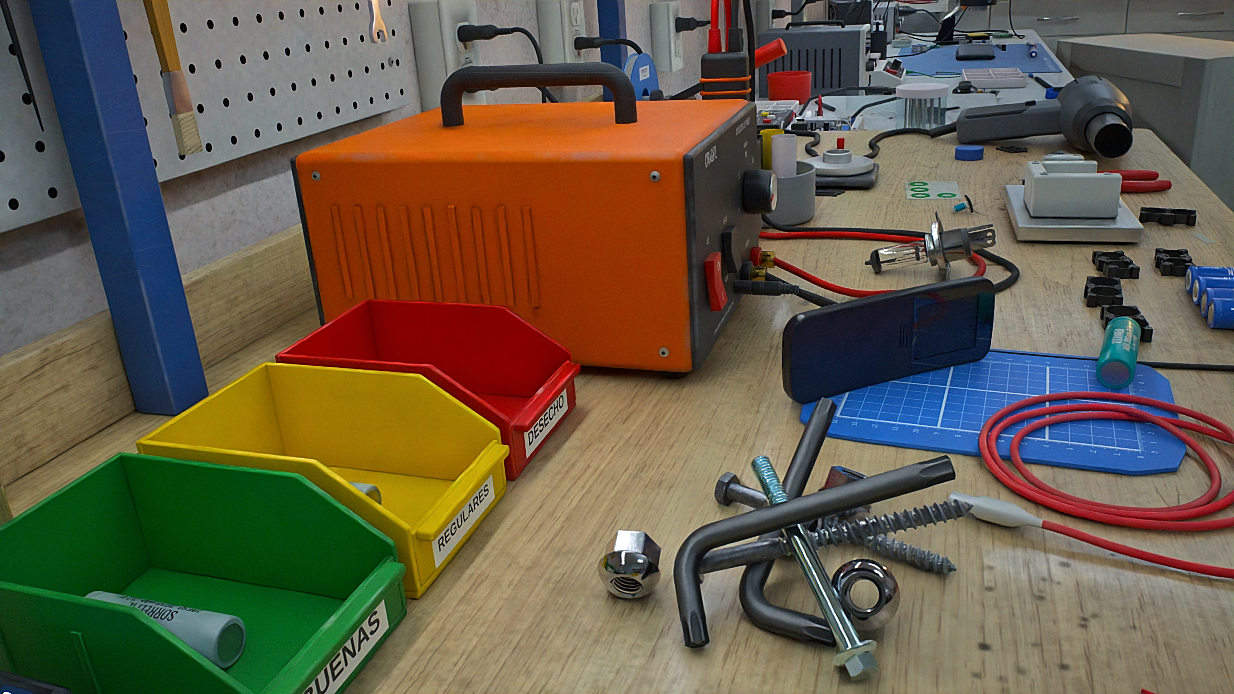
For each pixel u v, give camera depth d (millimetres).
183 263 651
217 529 385
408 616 371
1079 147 1043
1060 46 3414
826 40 1981
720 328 589
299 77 722
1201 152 2828
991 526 401
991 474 439
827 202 922
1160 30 4844
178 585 393
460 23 922
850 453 466
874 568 337
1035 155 1055
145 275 530
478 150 542
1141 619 340
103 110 497
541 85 605
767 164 873
